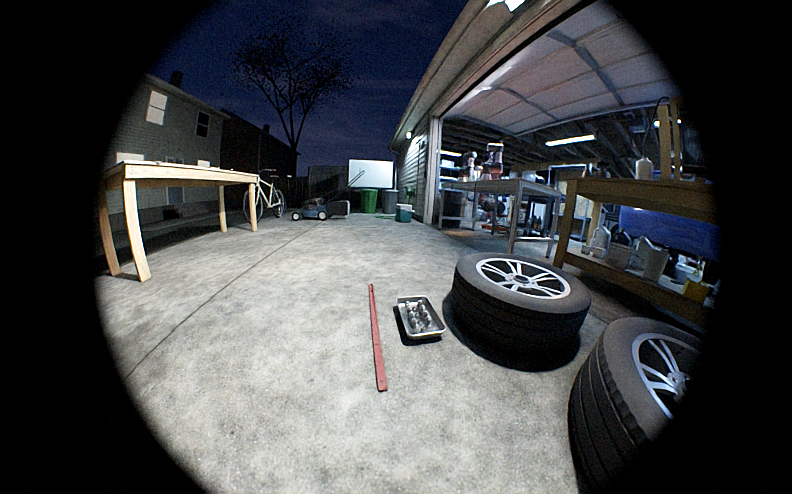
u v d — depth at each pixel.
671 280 0.465
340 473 0.169
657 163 2.161
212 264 0.907
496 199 2.628
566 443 0.175
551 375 0.373
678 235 0.667
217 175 1.177
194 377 0.228
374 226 2.815
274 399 0.284
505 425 0.265
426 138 3.215
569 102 1.599
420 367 0.456
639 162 0.505
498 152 1.636
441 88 2.201
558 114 2.015
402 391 0.376
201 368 0.264
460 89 1.925
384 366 0.453
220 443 0.130
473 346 0.537
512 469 0.165
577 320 0.402
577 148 4.473
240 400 0.244
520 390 0.350
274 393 0.299
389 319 0.673
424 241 2.008
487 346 0.533
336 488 0.140
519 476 0.147
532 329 0.436
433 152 3.081
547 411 0.270
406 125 3.871
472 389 0.377
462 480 0.164
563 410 0.256
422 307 0.698
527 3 0.487
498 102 2.259
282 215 3.997
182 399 0.157
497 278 0.905
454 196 2.995
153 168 0.465
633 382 0.125
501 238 2.542
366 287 0.911
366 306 0.746
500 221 5.695
